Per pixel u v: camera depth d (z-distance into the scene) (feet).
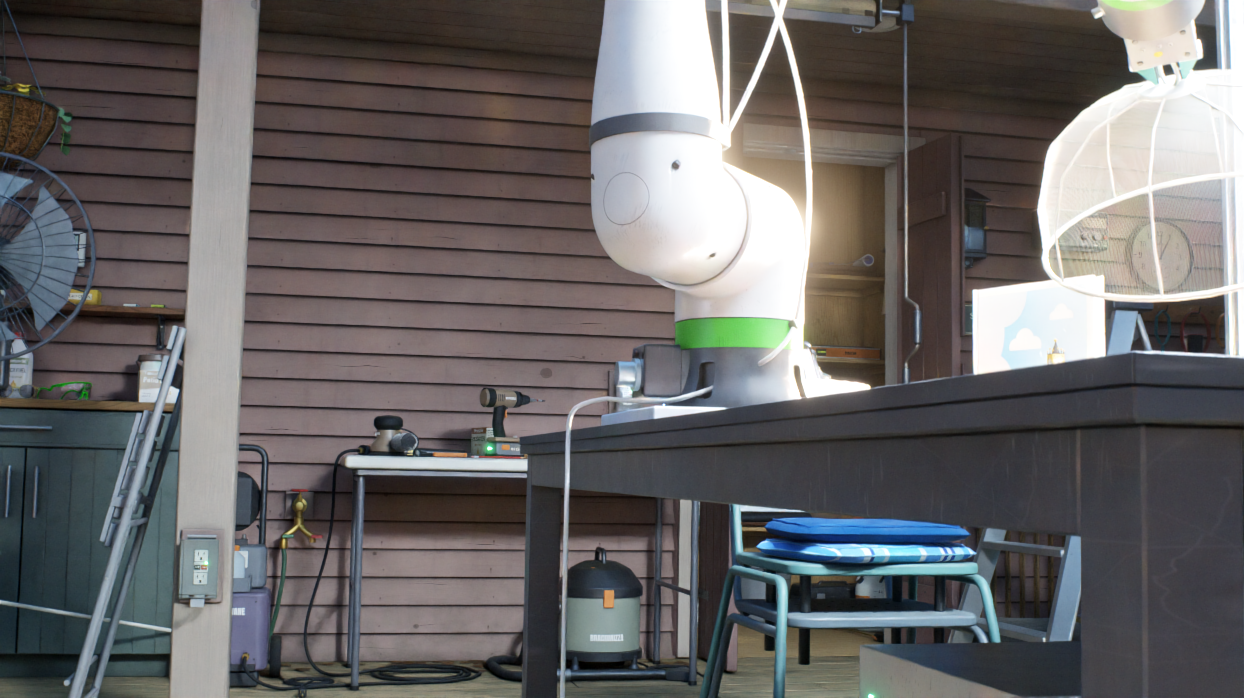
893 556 8.195
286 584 15.863
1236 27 7.657
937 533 8.317
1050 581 17.819
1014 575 17.934
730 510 9.531
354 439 16.193
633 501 16.893
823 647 18.063
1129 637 1.674
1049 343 5.886
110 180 15.806
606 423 4.861
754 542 21.596
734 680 15.066
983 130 18.399
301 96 16.371
